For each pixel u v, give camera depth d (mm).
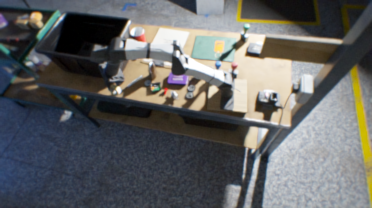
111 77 935
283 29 2357
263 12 2516
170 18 2639
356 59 677
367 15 578
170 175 1700
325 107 1853
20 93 2022
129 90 1216
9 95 2024
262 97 1079
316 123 1791
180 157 1764
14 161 1897
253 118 1055
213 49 1301
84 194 1695
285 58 825
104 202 1650
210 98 1118
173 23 2587
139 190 1668
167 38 1386
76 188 1724
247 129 1587
